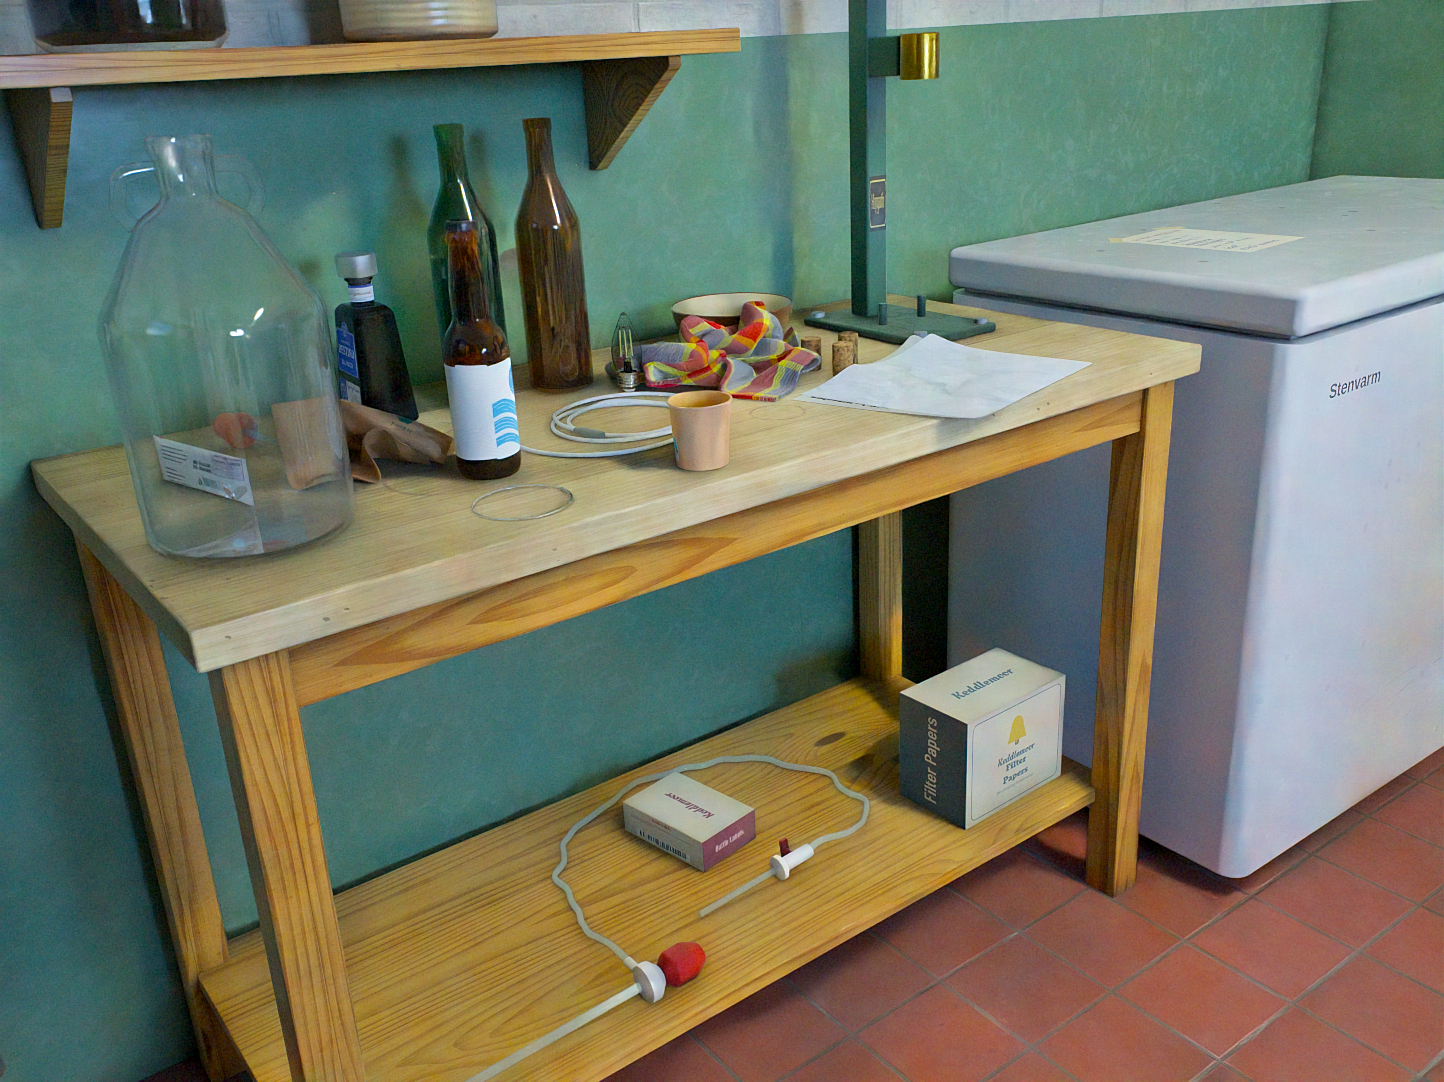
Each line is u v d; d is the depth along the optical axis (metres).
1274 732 1.722
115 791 1.475
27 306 1.295
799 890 1.610
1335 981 1.649
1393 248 1.698
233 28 1.340
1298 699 1.738
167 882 1.469
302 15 1.377
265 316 1.435
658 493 1.141
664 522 1.137
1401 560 1.812
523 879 1.659
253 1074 1.369
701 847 1.640
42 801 1.430
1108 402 1.527
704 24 1.672
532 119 1.563
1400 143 2.442
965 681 1.763
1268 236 1.836
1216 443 1.620
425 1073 1.354
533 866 1.684
